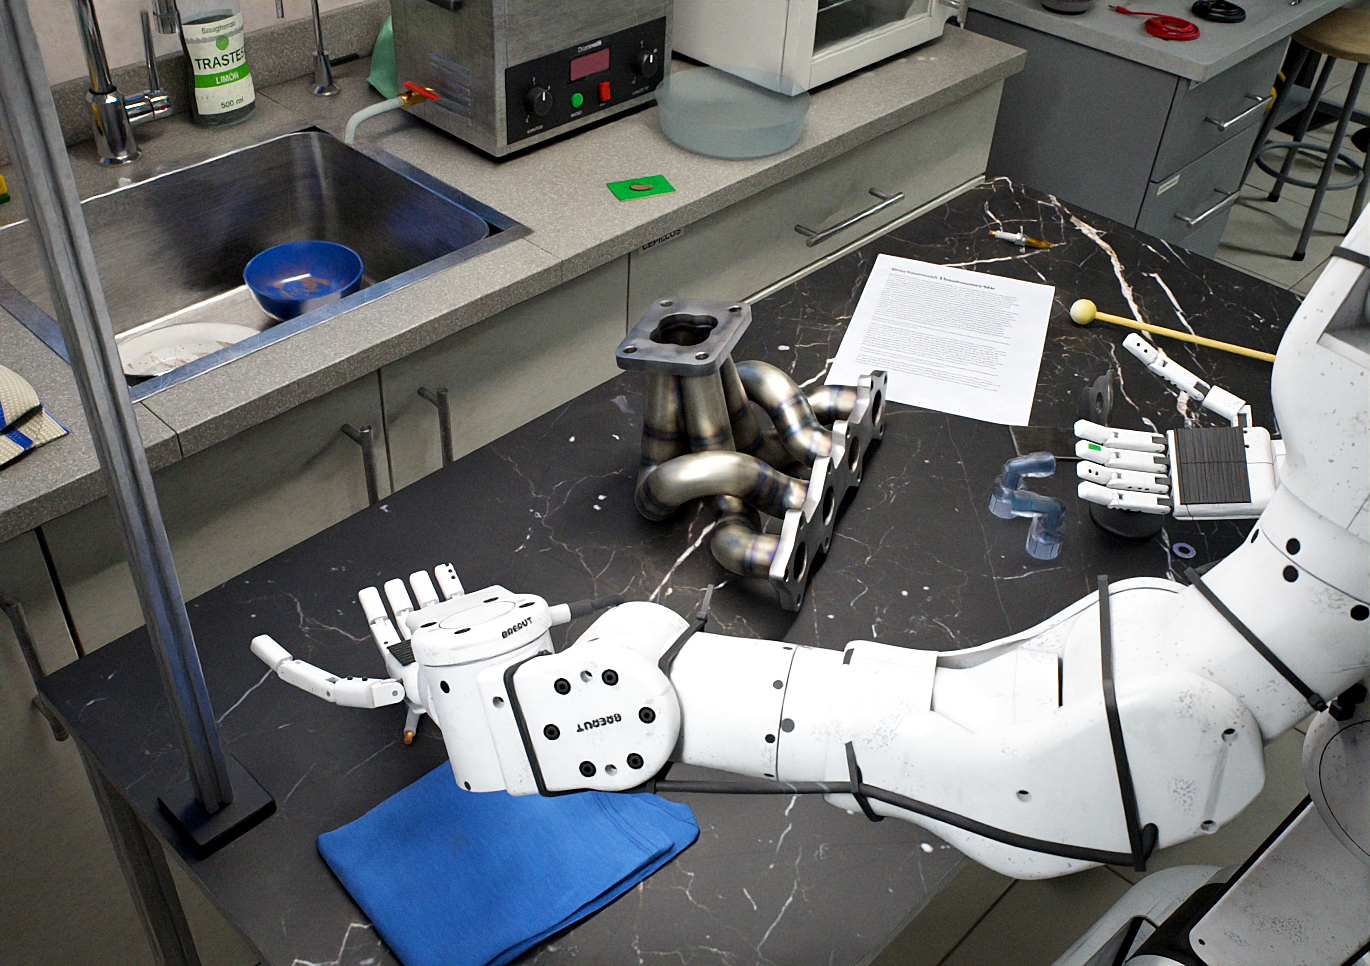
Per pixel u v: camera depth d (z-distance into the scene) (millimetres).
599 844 923
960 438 1323
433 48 1538
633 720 704
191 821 924
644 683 698
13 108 603
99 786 1085
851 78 1802
